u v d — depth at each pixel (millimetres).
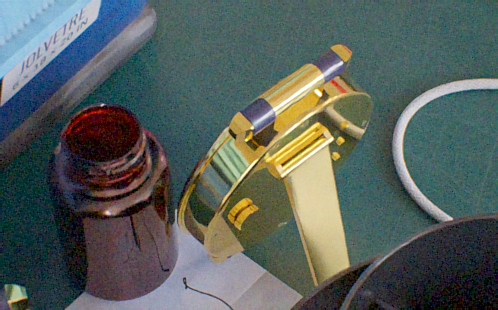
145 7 744
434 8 772
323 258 634
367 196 689
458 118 719
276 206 635
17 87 636
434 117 720
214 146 577
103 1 667
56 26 527
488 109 724
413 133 714
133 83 739
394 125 718
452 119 719
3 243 675
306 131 587
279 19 768
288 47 754
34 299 654
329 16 768
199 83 739
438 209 678
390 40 756
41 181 699
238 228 606
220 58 750
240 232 624
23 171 703
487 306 504
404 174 691
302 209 610
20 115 679
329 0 776
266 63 747
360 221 679
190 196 591
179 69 745
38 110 703
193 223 600
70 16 532
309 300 501
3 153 692
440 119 719
